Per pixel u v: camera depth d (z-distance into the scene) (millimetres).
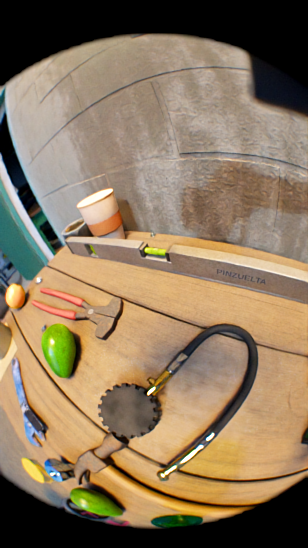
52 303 323
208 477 66
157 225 415
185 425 131
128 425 121
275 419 96
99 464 83
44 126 244
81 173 380
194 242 343
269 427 92
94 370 203
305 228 201
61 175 415
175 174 280
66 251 474
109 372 198
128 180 342
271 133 118
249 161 185
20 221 1162
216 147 196
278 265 188
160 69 76
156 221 406
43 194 552
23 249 1418
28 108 150
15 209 1064
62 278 377
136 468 91
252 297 222
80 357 222
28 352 243
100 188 399
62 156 345
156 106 165
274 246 277
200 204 308
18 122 207
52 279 389
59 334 197
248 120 122
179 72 78
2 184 812
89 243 356
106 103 174
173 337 216
